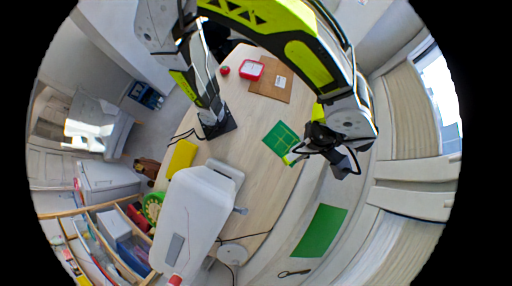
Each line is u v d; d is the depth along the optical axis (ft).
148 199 1.126
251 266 1.073
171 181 0.504
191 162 1.367
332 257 0.592
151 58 2.352
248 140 1.447
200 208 0.476
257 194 1.348
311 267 0.645
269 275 0.651
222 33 2.809
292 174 1.382
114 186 2.160
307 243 0.704
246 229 1.274
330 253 0.656
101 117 2.510
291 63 0.209
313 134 0.602
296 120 1.488
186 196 0.484
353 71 0.175
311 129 0.605
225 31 2.826
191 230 0.455
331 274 0.400
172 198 0.480
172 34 0.211
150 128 4.031
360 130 0.282
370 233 0.382
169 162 1.405
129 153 3.867
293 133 1.452
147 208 1.105
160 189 1.345
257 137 1.453
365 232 0.434
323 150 0.660
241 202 1.333
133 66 1.957
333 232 0.708
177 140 1.397
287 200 1.423
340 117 0.292
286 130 1.458
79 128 1.453
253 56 1.667
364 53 0.727
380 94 0.705
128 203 2.899
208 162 1.155
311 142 0.647
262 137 1.452
